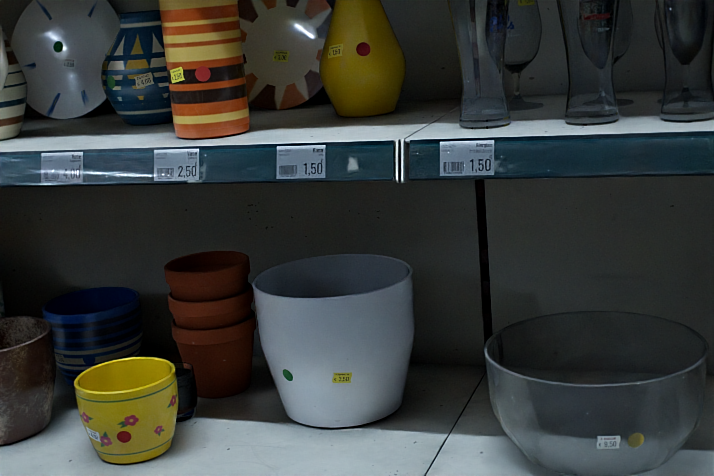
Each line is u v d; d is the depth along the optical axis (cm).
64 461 141.2
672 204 148.0
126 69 147.9
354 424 143.7
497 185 155.4
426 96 155.5
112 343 163.9
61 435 149.7
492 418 143.4
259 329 145.6
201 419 151.2
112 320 163.2
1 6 174.7
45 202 181.4
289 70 158.0
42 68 171.8
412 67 155.1
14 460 142.8
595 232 152.4
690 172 108.9
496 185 155.4
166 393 138.0
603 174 111.8
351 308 137.4
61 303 172.8
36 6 171.3
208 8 129.8
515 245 156.7
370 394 142.4
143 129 148.3
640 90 145.7
